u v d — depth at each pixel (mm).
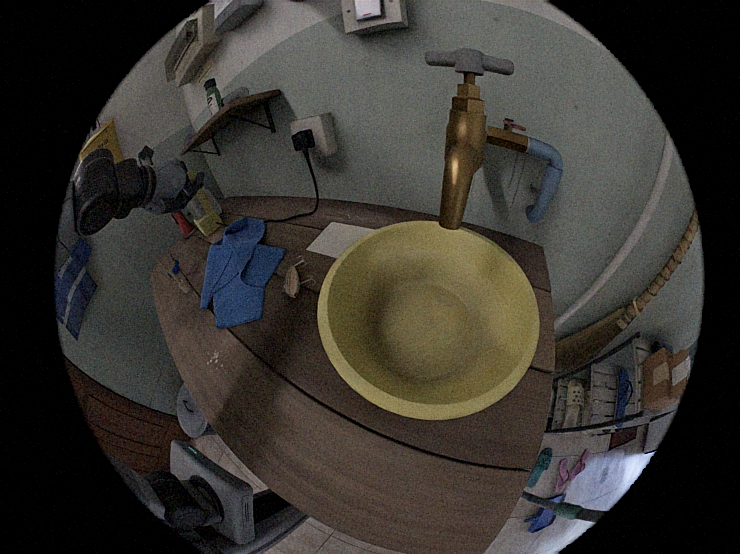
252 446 129
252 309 245
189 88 206
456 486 99
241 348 208
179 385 553
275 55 164
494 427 131
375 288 225
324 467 122
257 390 173
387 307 228
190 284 306
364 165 334
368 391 108
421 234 215
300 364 194
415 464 121
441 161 268
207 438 629
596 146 105
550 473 380
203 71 162
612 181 117
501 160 219
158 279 343
